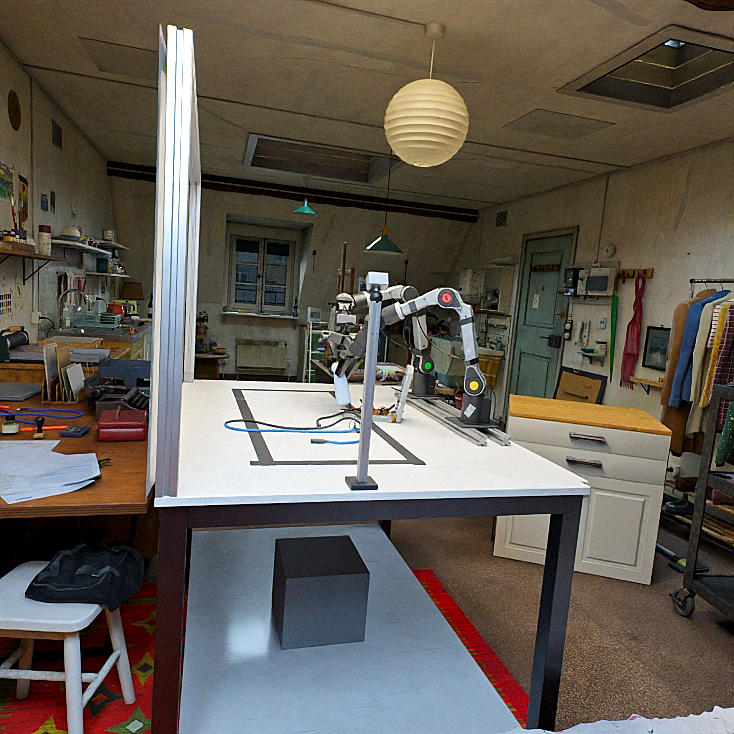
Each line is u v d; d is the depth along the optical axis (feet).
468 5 7.468
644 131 11.949
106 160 19.200
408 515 4.017
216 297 24.900
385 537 8.368
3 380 9.277
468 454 5.044
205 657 5.398
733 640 7.868
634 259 14.525
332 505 3.844
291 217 22.262
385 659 5.572
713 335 10.348
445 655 5.711
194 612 6.109
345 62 9.574
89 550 5.343
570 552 4.462
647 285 14.053
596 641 7.539
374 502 3.928
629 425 9.157
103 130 15.440
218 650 5.513
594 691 6.552
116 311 16.126
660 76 10.279
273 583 6.341
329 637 5.708
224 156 17.280
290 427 5.421
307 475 4.116
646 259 14.126
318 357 24.833
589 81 9.477
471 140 13.495
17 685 5.728
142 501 4.813
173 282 3.350
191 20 8.545
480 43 8.505
